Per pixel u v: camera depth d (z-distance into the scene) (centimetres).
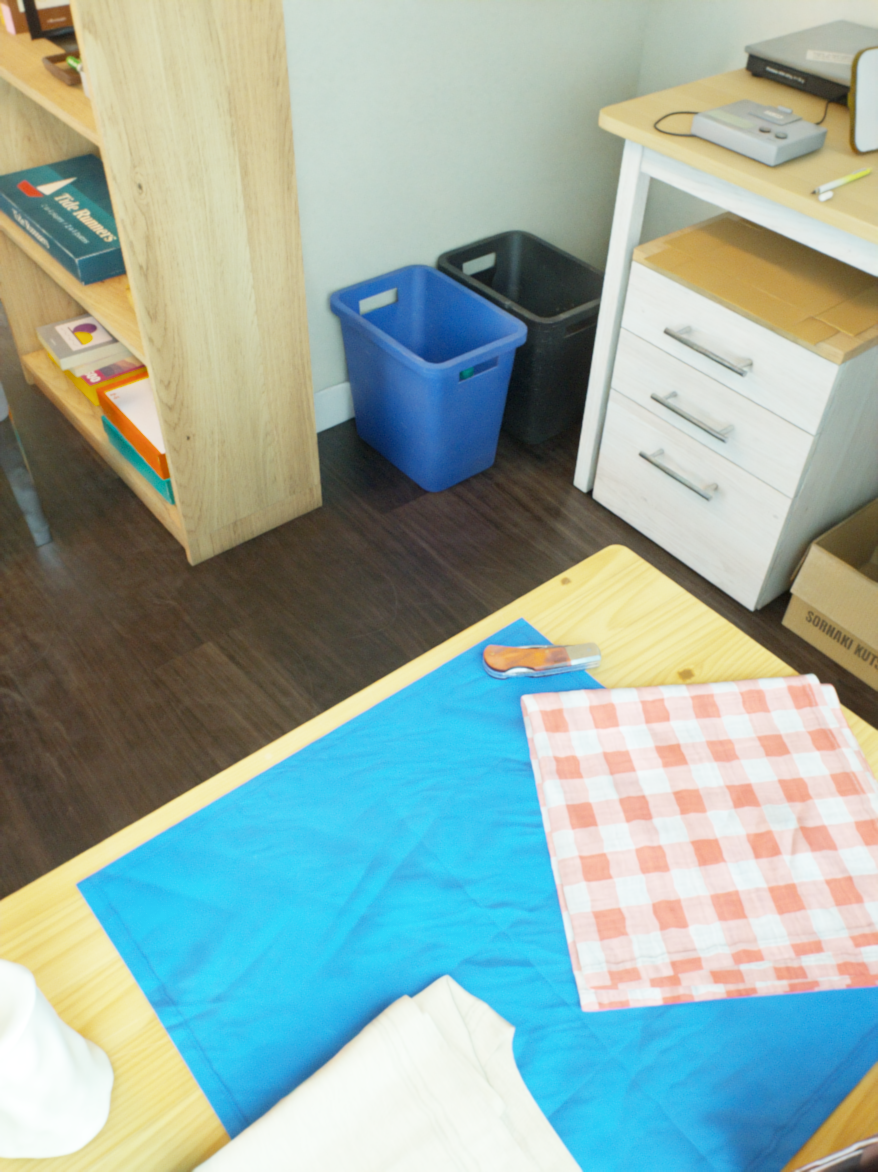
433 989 51.5
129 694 167.7
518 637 70.3
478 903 55.7
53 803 152.2
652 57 220.1
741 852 57.9
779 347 153.4
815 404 152.8
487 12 189.5
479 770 62.1
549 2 197.5
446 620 181.9
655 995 52.0
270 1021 50.8
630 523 200.0
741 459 169.4
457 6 184.6
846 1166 40.6
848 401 156.1
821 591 170.0
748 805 60.3
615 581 74.8
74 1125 45.8
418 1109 47.2
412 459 206.1
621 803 60.1
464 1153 46.0
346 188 191.7
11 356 241.9
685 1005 51.9
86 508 201.9
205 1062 49.3
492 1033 50.3
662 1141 47.2
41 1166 46.0
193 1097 48.2
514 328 194.6
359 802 60.3
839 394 152.3
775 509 168.3
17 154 202.6
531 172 220.6
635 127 152.9
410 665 68.4
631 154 160.6
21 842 147.3
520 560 193.8
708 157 145.0
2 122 197.5
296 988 52.1
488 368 205.8
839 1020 51.5
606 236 249.6
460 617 182.5
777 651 178.2
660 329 171.1
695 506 183.2
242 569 190.2
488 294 202.5
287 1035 50.3
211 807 59.8
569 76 211.8
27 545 193.6
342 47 174.5
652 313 171.0
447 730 64.3
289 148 153.1
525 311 197.4
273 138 150.4
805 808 60.3
